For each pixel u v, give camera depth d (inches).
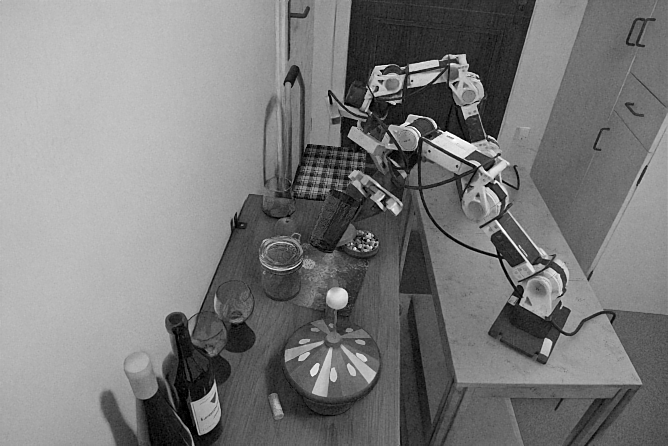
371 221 52.94
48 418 21.59
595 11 84.33
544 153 103.50
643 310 82.88
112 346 27.42
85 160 22.77
